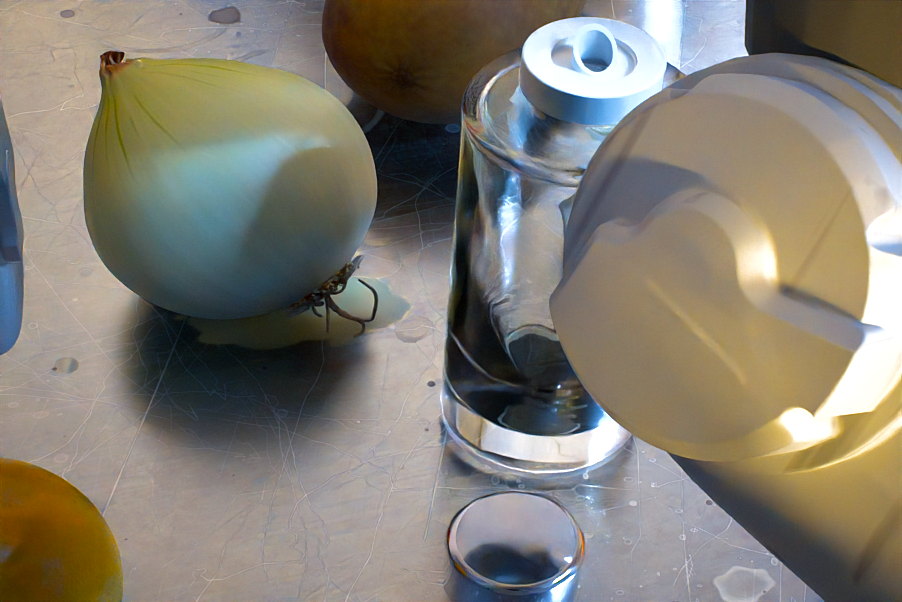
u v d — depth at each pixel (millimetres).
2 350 362
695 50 598
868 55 215
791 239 210
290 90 452
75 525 364
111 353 482
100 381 474
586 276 232
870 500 216
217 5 605
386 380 479
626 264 226
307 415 469
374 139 555
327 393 475
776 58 225
